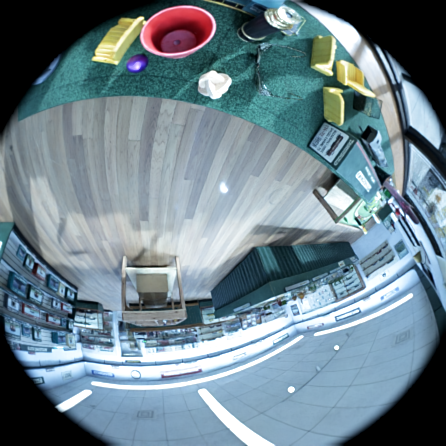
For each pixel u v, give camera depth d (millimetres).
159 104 548
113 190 886
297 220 1911
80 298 2754
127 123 567
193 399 2151
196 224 1474
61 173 564
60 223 861
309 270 2292
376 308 3297
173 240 1596
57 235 940
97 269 1696
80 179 689
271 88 223
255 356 5483
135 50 87
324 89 202
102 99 378
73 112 328
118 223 1159
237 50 138
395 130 266
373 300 3536
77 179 675
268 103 257
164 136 719
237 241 1960
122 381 2728
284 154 1014
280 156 1026
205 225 1523
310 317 6409
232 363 4992
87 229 1069
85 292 2401
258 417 1118
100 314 3267
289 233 2174
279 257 2210
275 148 958
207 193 1188
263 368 3696
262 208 1518
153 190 1016
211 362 4785
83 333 3228
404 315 1375
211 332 5593
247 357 5362
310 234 2460
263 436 562
